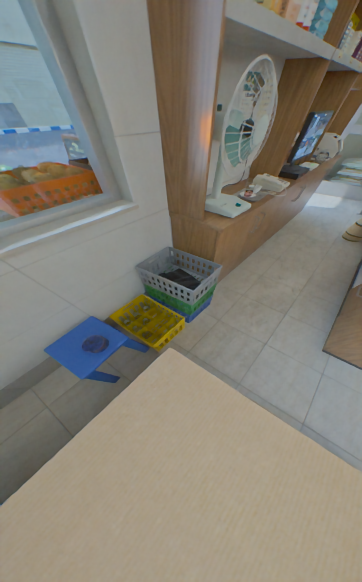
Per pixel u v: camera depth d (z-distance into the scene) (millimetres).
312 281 1691
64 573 382
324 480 477
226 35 525
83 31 372
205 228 870
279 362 1169
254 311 1443
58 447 871
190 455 506
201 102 494
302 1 491
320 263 1878
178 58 449
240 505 447
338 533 420
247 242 1361
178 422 555
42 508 437
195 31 400
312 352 1219
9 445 873
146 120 567
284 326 1353
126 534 417
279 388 1065
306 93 865
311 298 1547
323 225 2440
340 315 1291
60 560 392
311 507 445
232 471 486
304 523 429
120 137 545
